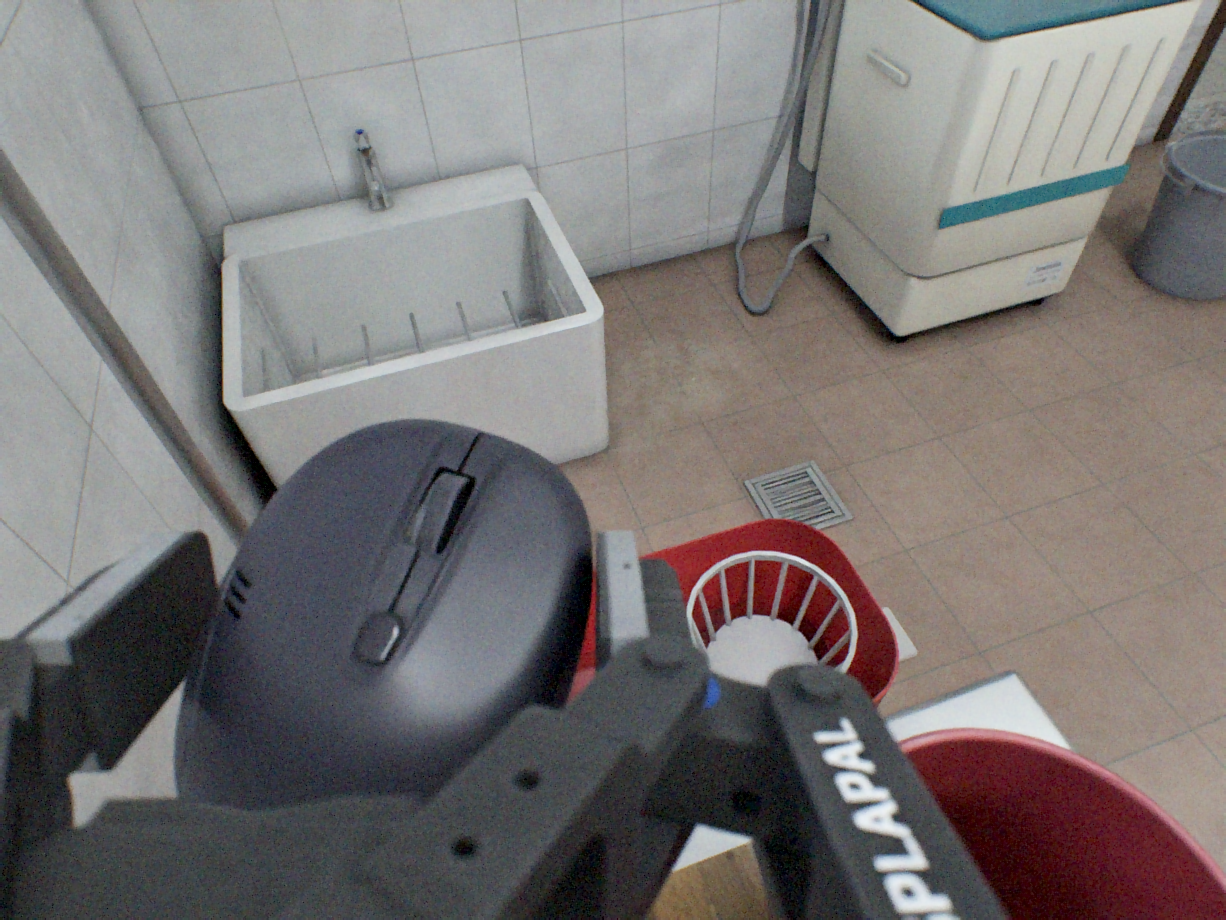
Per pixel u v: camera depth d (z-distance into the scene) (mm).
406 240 1493
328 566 130
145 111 1322
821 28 1506
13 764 76
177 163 1395
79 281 513
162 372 1064
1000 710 264
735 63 1604
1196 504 1349
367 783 115
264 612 125
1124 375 1565
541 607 133
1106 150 1409
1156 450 1433
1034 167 1381
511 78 1479
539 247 1534
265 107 1377
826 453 1465
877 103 1444
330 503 137
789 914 87
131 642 115
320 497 138
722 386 1597
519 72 1476
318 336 1576
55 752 101
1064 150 1375
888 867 69
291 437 1217
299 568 129
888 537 1333
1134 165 2087
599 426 1436
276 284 1470
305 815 77
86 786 623
